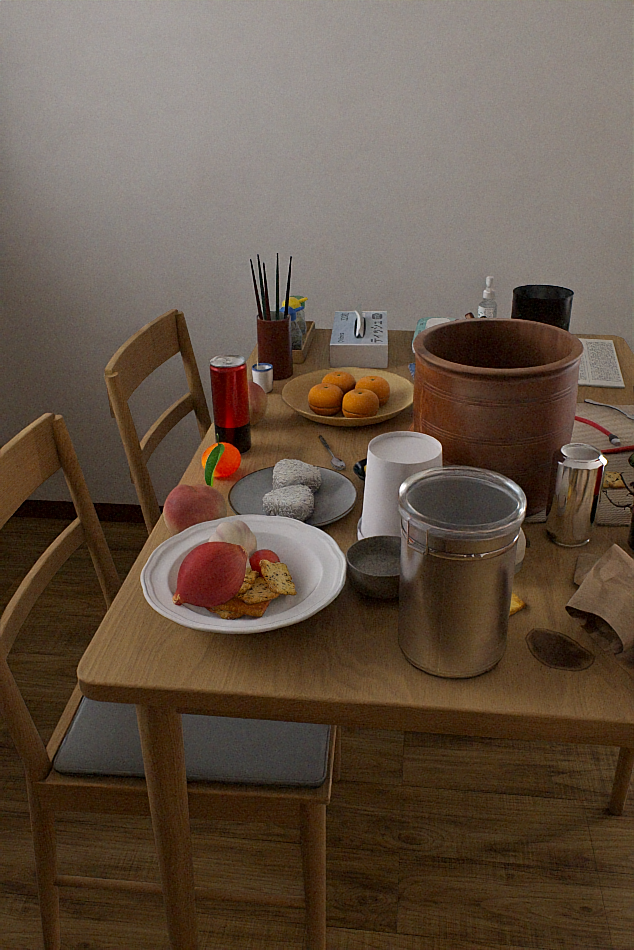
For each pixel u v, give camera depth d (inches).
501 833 60.11
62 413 94.00
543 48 71.69
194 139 78.60
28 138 80.40
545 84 72.95
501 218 78.58
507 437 42.03
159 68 76.10
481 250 80.17
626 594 34.93
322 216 80.48
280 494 45.00
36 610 84.50
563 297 57.35
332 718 33.92
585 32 70.77
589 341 70.36
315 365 67.09
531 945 52.73
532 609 38.41
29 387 92.97
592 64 71.81
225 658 35.76
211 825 61.15
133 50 75.66
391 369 66.00
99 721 46.82
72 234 84.27
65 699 73.06
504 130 75.04
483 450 42.58
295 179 79.19
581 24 70.54
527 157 75.85
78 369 91.21
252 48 74.41
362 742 68.04
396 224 79.99
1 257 86.31
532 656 35.54
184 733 45.79
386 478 40.71
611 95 72.73
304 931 53.82
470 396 41.59
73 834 60.67
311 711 33.84
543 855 58.45
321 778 43.31
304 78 75.03
